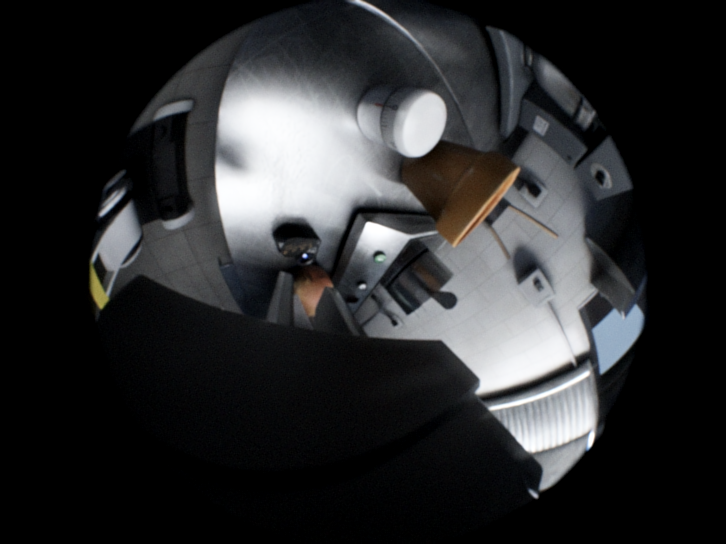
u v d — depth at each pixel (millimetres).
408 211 306
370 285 308
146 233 272
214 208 589
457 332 670
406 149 97
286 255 149
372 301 427
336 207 178
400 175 199
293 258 197
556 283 310
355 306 372
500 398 507
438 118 77
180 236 496
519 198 347
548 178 240
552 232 221
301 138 89
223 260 865
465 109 134
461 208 130
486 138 231
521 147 265
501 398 502
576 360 220
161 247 406
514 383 468
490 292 517
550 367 327
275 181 105
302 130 84
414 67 63
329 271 292
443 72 70
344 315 63
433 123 80
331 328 66
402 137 86
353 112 91
